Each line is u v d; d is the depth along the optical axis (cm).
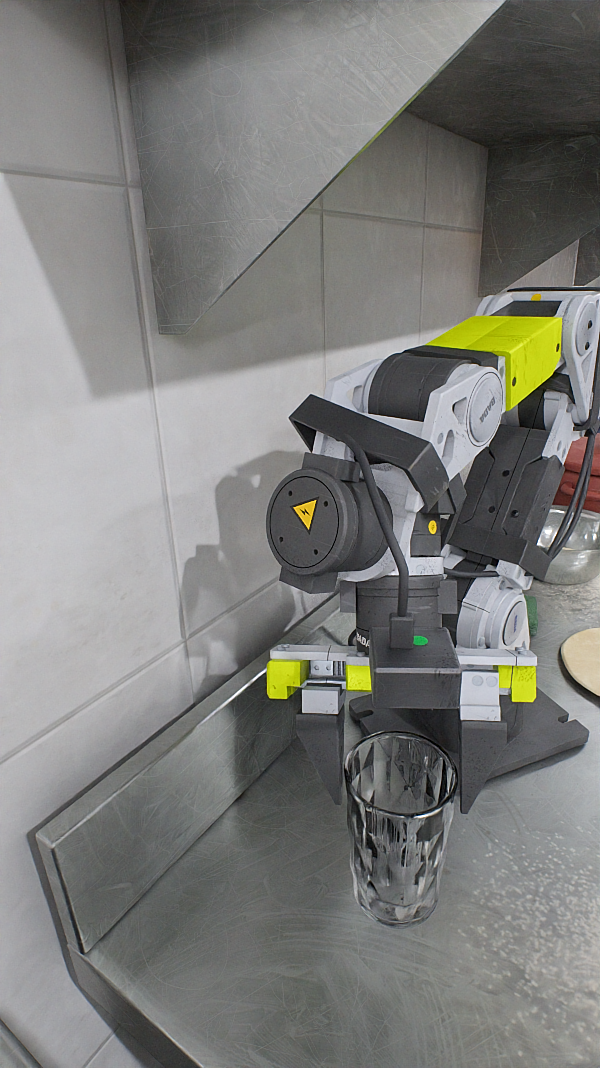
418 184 60.2
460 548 50.6
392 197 56.6
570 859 42.4
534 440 47.5
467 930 38.0
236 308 42.2
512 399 38.2
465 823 45.5
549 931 37.8
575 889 40.3
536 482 46.4
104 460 35.5
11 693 33.4
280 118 27.5
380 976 35.7
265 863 42.9
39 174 28.9
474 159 70.2
